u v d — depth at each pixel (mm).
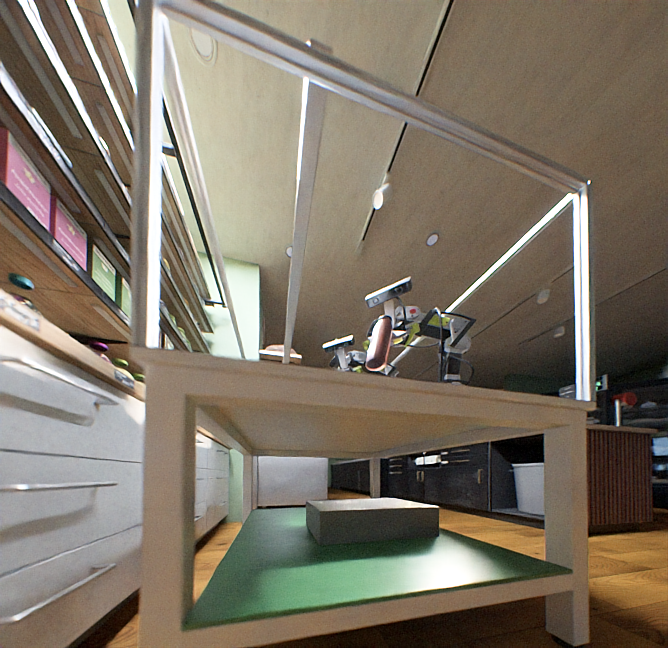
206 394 276
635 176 1172
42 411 312
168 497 265
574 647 433
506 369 3308
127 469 492
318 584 367
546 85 900
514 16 765
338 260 1635
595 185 1209
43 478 315
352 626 318
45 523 318
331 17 767
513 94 921
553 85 900
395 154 1083
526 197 1262
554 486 459
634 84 897
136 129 253
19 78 448
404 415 368
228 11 281
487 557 490
